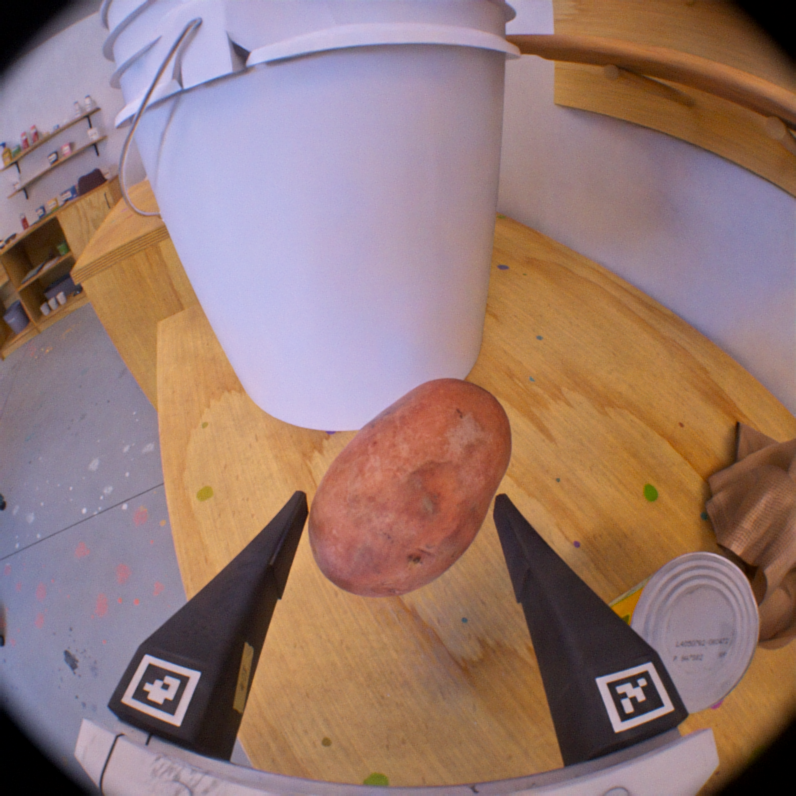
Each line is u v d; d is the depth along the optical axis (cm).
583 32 29.1
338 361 25.7
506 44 14.6
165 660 6.2
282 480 29.0
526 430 30.7
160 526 113.2
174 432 33.1
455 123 17.0
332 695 17.7
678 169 32.0
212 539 25.4
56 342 213.9
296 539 13.5
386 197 18.2
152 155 16.1
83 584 93.6
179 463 30.5
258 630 9.0
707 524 22.3
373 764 14.4
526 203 59.1
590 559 22.5
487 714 16.3
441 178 18.9
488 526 25.3
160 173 16.9
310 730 16.0
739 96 11.0
